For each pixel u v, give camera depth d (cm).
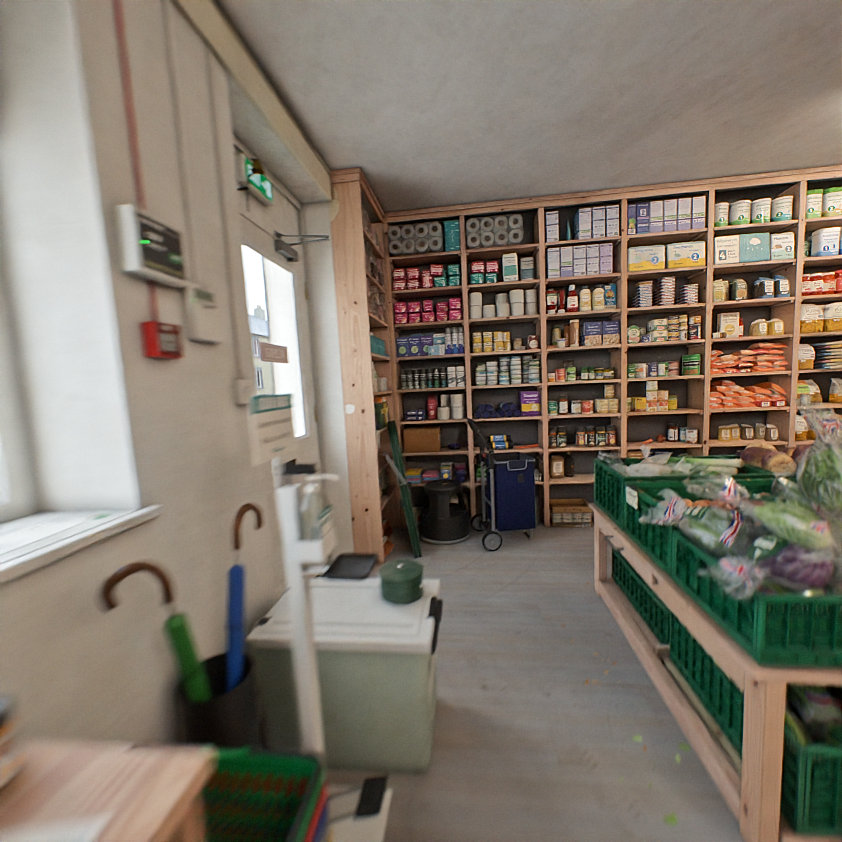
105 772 44.0
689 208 276.6
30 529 84.2
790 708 126.6
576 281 297.5
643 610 176.4
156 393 102.4
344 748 120.9
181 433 110.7
